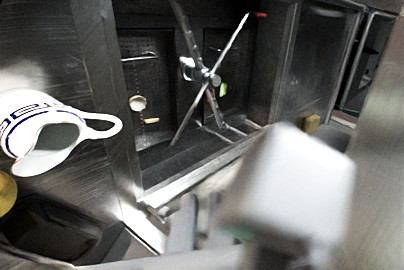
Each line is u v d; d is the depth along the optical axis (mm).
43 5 303
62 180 410
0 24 272
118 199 523
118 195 519
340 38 1281
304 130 1352
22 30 295
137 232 558
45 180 388
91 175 450
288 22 816
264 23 900
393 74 172
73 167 417
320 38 1068
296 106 1160
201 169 734
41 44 317
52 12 313
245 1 820
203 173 737
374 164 206
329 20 1069
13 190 312
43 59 326
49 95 348
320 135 1532
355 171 217
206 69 700
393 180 203
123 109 455
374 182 212
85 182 446
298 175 50
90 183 455
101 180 471
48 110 293
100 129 430
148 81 664
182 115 786
